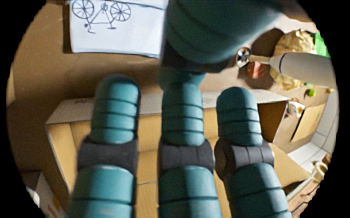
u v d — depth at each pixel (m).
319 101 0.779
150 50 0.284
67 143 0.257
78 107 0.234
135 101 0.075
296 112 0.585
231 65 0.393
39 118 0.259
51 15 0.205
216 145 0.090
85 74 0.266
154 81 0.326
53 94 0.255
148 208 0.248
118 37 0.254
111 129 0.065
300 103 0.630
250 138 0.076
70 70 0.252
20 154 0.263
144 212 0.241
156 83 0.329
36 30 0.203
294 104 0.566
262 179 0.062
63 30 0.223
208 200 0.054
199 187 0.056
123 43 0.261
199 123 0.075
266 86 0.491
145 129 0.361
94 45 0.244
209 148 0.071
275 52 0.411
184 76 0.075
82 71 0.262
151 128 0.367
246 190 0.062
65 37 0.229
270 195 0.057
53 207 0.301
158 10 0.263
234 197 0.066
